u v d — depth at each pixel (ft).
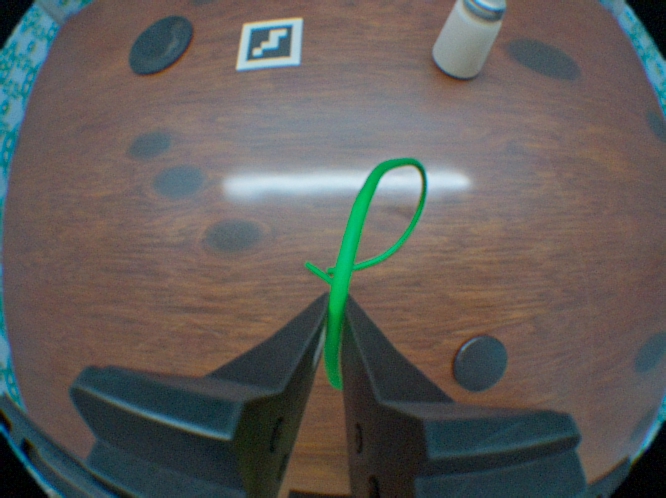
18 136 1.104
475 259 0.929
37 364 0.988
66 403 0.965
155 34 1.038
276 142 0.993
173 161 1.010
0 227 1.047
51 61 1.136
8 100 0.925
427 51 0.993
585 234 0.910
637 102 0.928
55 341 0.989
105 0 1.146
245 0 1.057
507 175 0.943
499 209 0.937
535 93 0.960
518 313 0.906
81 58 1.104
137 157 1.021
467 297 0.922
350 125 0.984
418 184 0.957
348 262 0.328
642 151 0.912
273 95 1.008
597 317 0.881
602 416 0.835
